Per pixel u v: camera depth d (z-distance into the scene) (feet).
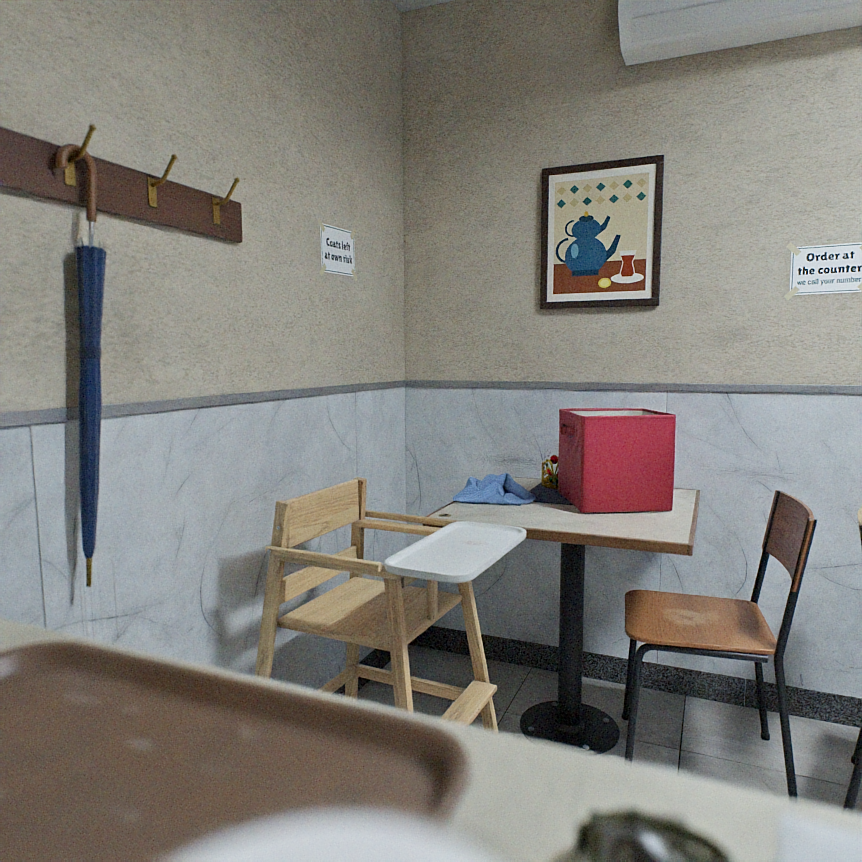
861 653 7.020
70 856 1.183
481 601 8.693
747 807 1.346
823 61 6.585
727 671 7.574
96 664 1.856
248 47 5.667
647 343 7.529
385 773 1.414
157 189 4.741
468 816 1.324
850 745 6.769
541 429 8.124
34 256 3.985
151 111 4.745
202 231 5.168
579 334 7.818
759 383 7.123
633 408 7.079
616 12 7.280
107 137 4.418
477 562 4.884
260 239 5.921
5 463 3.875
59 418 4.153
